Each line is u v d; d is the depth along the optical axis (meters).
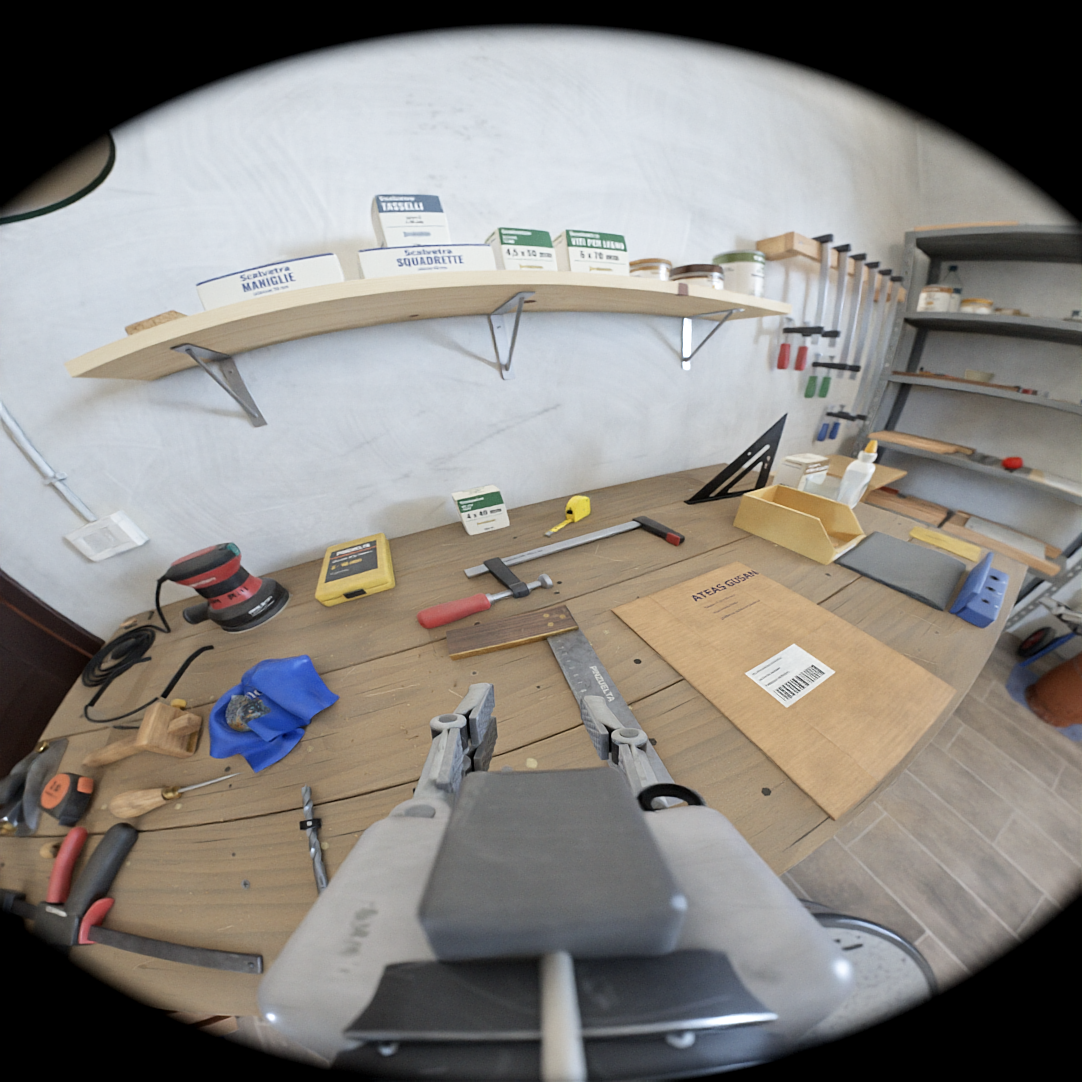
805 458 0.536
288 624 0.391
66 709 0.246
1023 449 0.586
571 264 0.311
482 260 0.270
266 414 0.393
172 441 0.353
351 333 0.364
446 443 0.539
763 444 0.516
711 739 0.208
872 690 0.206
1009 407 0.568
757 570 0.381
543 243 0.282
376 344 0.388
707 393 0.665
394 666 0.313
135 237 0.146
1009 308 0.360
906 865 0.326
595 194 0.297
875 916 0.248
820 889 0.354
